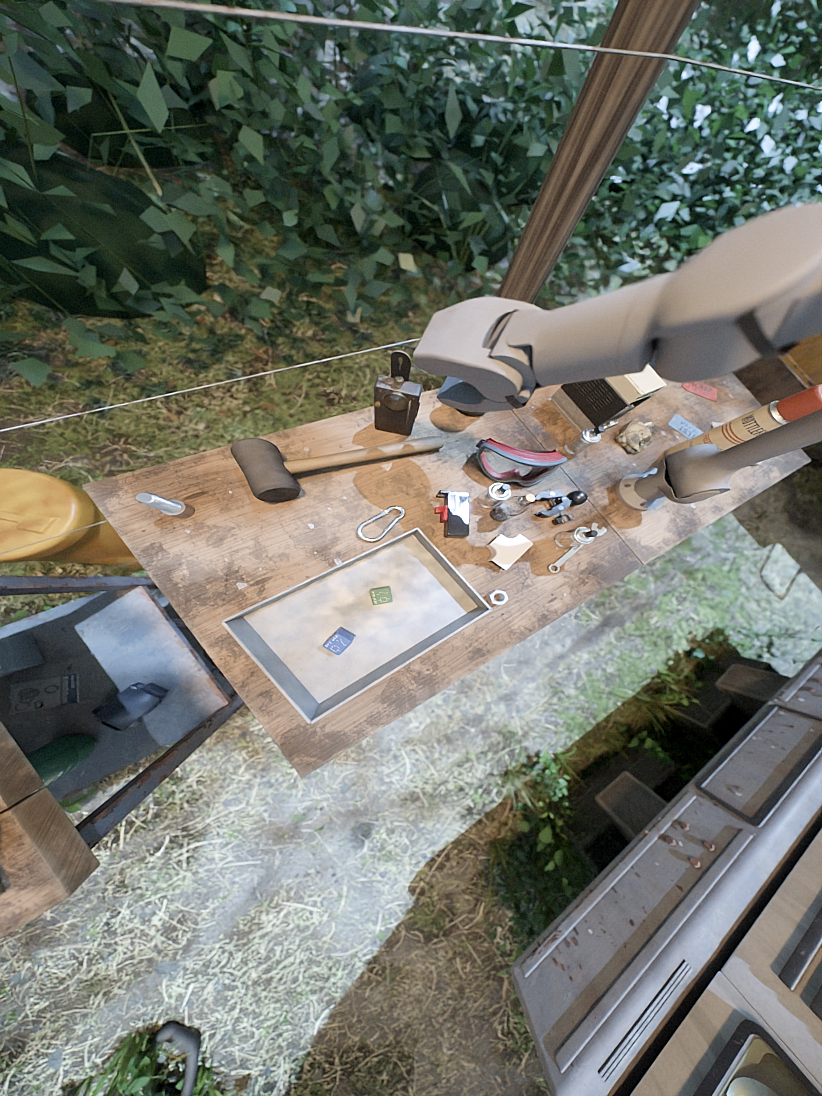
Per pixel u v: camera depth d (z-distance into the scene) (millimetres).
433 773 1109
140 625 650
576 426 542
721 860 687
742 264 133
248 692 344
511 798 1139
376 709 369
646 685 1380
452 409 500
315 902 950
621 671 1376
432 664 396
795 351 1441
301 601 377
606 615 1428
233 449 353
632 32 268
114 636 636
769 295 130
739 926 625
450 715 1169
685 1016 564
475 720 1185
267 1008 871
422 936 989
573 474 524
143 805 915
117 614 646
